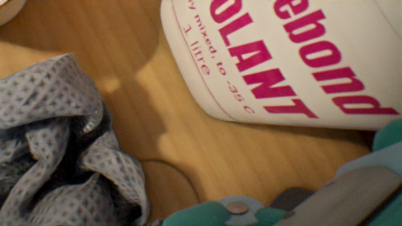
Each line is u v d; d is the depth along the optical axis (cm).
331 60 9.6
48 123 16.0
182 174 20.7
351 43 8.7
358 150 23.9
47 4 22.9
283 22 11.0
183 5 18.7
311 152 23.0
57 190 15.8
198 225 7.3
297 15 10.2
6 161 16.7
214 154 21.6
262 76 13.3
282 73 12.0
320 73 10.2
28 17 22.3
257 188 21.4
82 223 14.6
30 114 14.8
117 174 16.1
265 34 12.1
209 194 20.6
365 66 8.6
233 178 21.3
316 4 9.4
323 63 9.9
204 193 20.6
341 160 23.3
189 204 20.2
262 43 12.5
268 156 22.3
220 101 18.3
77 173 17.3
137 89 22.1
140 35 23.5
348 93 9.6
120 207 17.9
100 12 23.5
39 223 14.5
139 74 22.5
